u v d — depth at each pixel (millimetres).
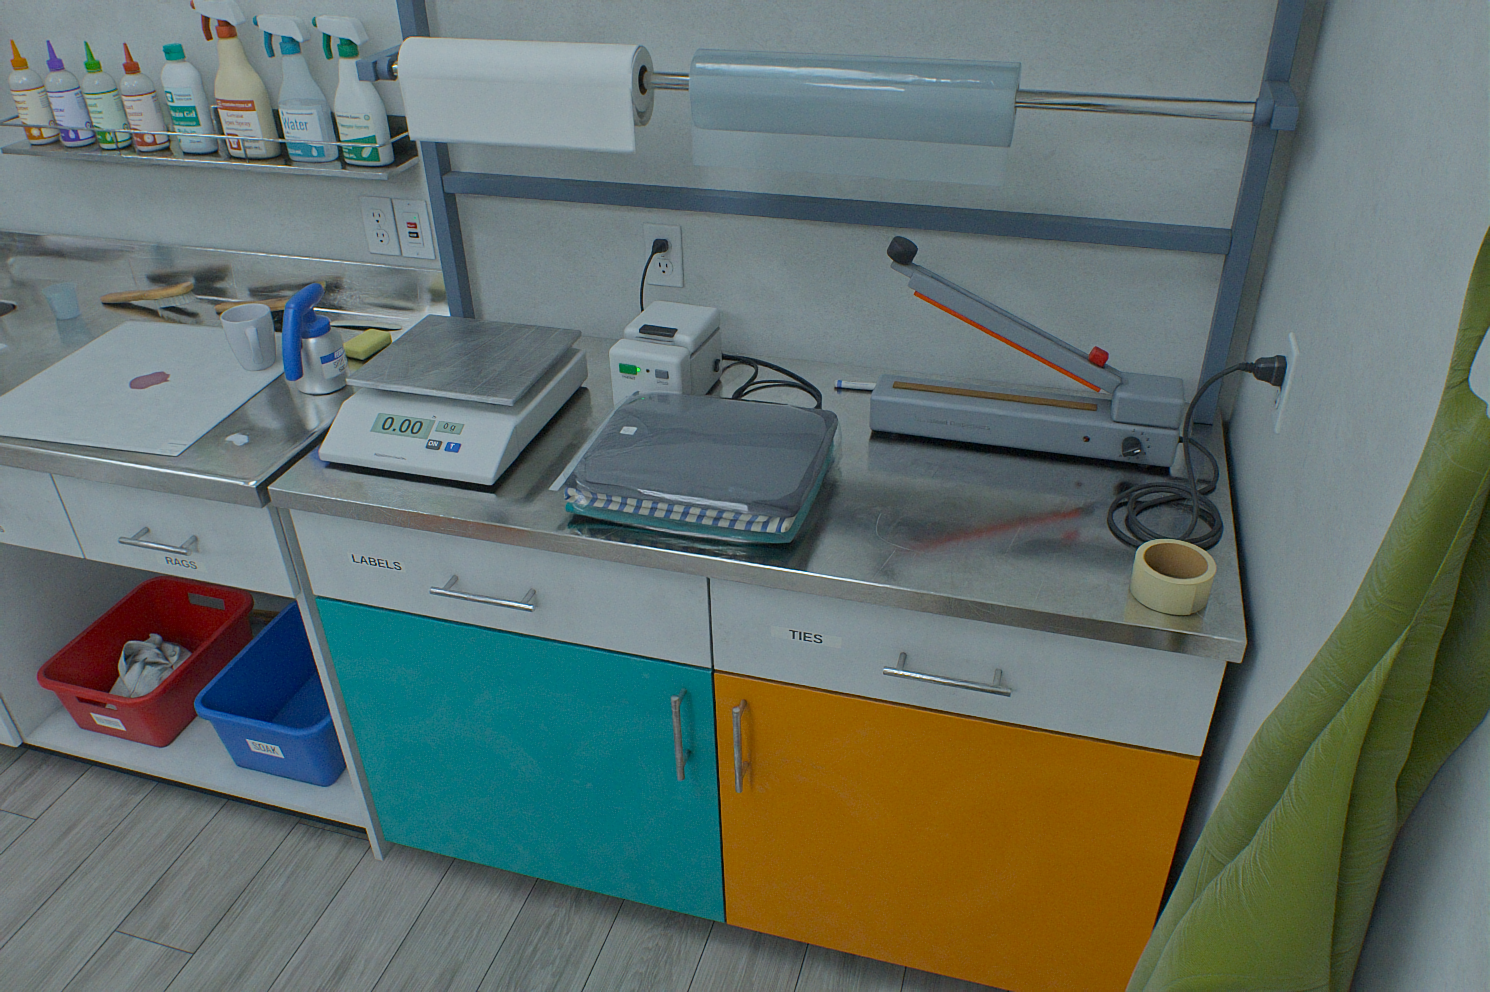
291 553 1815
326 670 1949
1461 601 675
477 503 1643
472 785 1968
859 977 1982
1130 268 1778
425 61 1681
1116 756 1527
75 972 2012
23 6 2101
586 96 1633
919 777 1652
